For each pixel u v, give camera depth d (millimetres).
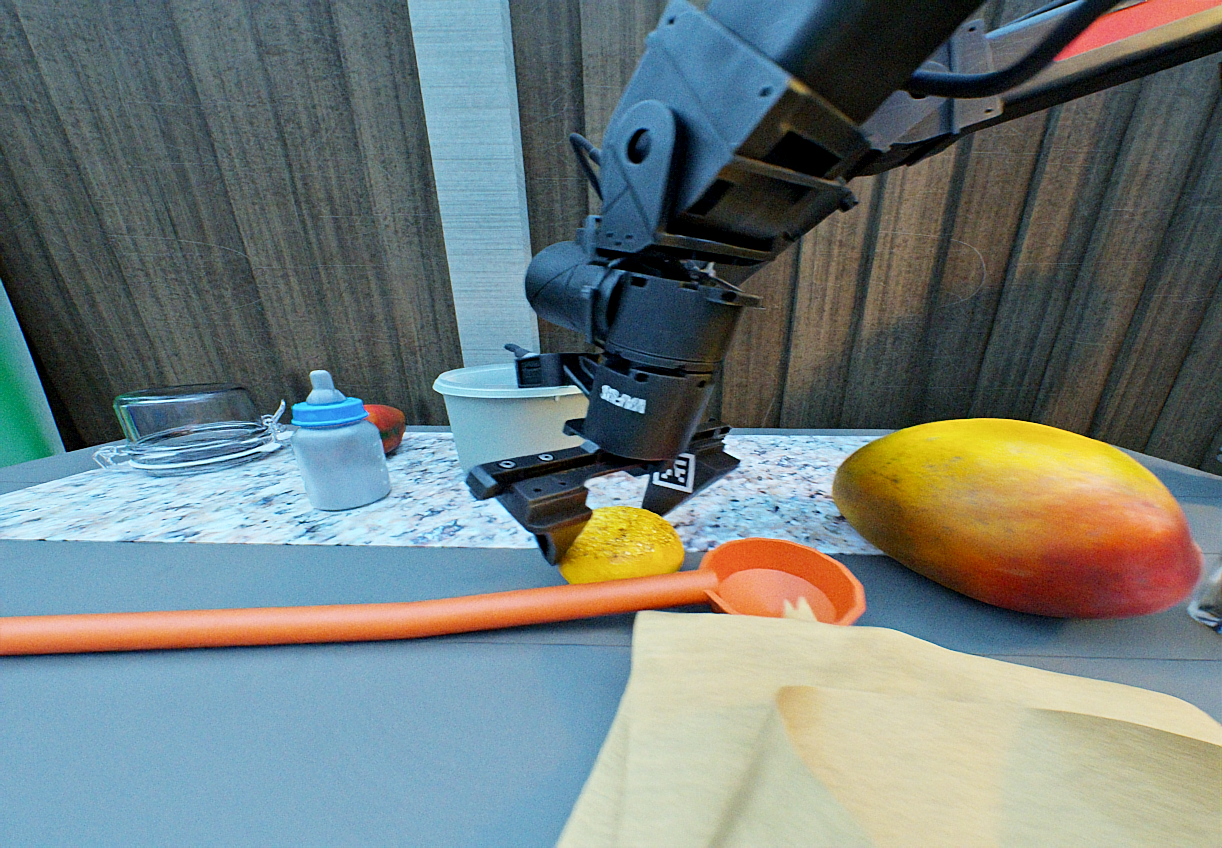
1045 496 169
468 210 518
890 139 230
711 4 118
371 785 130
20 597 217
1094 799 113
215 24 491
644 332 169
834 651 142
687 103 124
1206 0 208
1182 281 553
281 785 130
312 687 164
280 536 273
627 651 182
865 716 130
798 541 267
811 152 150
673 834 110
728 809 99
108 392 662
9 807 124
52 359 637
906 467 212
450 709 155
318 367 634
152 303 604
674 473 263
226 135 528
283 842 116
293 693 162
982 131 499
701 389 187
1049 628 195
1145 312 564
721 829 94
